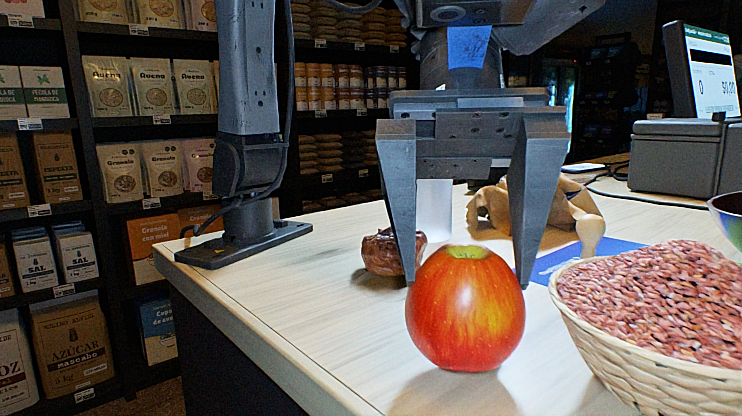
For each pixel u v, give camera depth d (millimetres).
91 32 1545
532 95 281
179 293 596
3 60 1697
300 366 320
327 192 2725
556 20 292
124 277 1888
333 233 655
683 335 223
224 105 532
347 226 691
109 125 1627
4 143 1469
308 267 517
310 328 373
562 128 269
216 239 572
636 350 224
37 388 1665
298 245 602
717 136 773
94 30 1554
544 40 310
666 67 4535
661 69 4571
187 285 514
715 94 1046
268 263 534
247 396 452
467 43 291
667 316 233
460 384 293
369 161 2514
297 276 490
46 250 1588
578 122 9066
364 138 2566
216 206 2018
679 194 823
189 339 595
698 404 225
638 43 9217
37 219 1842
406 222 281
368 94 2485
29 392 1632
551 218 639
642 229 630
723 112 769
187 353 616
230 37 500
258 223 578
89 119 1572
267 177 568
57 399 1674
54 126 1526
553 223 641
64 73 1715
